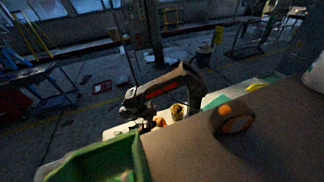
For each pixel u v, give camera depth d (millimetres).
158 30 2408
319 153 168
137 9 2101
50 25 4797
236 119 167
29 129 1778
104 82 2662
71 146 1518
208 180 158
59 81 2894
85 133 1663
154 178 165
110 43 4765
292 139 189
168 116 735
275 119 222
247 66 2750
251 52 3212
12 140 1634
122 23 5858
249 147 187
